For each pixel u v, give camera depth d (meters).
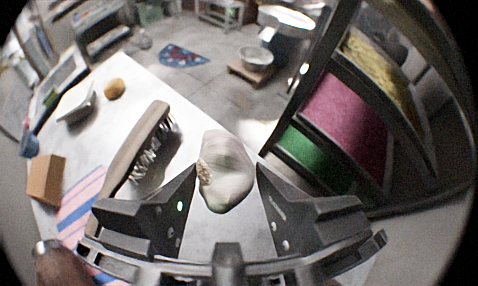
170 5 2.212
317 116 0.376
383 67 0.284
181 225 0.089
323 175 0.502
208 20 2.188
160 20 2.233
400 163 0.311
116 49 1.758
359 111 0.422
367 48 0.331
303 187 0.657
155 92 0.329
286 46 1.352
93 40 1.630
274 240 0.088
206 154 0.109
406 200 0.188
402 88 0.268
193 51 1.676
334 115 0.388
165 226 0.068
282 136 0.551
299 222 0.060
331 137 0.320
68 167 0.229
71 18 0.867
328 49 0.162
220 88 1.412
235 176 0.107
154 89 0.333
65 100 0.252
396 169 0.321
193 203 0.238
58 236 0.154
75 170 0.230
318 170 0.508
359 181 0.304
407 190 0.228
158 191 0.079
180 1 2.268
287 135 0.552
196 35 1.884
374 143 0.367
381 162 0.340
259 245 0.216
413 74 0.314
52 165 0.186
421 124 0.203
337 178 0.500
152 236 0.054
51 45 0.727
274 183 0.089
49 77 0.373
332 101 0.418
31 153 0.183
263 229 0.228
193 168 0.112
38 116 0.256
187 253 0.202
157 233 0.060
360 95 0.186
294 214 0.065
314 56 0.187
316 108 0.392
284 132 0.558
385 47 0.371
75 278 0.086
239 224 0.229
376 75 0.229
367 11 0.329
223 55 1.662
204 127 0.297
